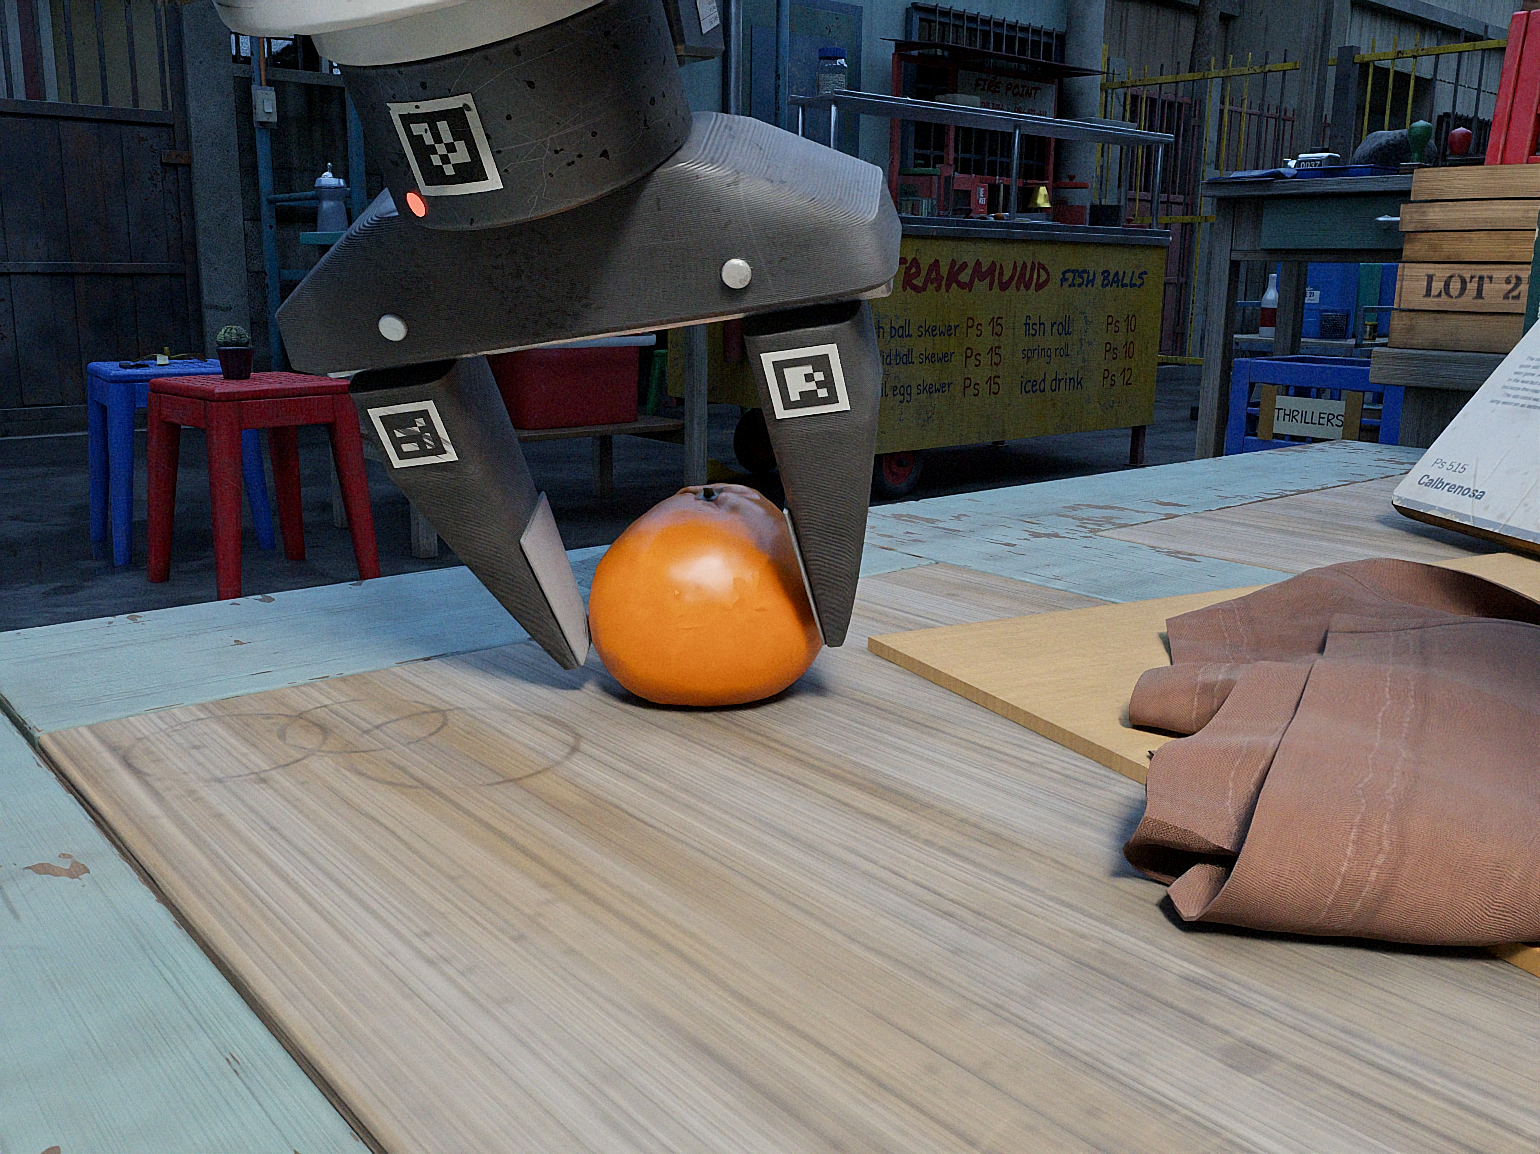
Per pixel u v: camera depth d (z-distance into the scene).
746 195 0.234
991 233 3.949
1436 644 0.302
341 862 0.237
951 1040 0.184
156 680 0.338
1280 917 0.206
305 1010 0.189
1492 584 0.370
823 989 0.197
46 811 0.256
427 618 0.401
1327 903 0.203
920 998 0.195
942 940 0.212
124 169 5.143
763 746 0.298
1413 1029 0.188
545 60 0.213
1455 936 0.202
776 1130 0.165
